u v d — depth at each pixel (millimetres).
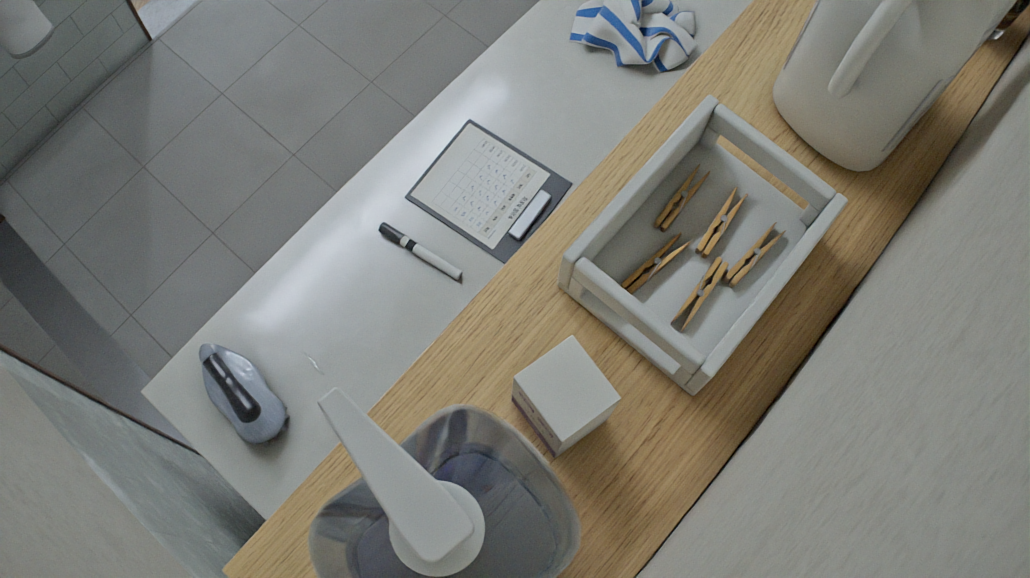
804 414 540
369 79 2406
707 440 714
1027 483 181
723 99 819
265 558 676
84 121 2354
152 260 2222
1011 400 227
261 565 674
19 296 2182
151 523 890
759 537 398
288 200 2283
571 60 1389
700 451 711
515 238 1280
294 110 2371
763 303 679
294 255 1272
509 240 1283
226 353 1182
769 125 811
